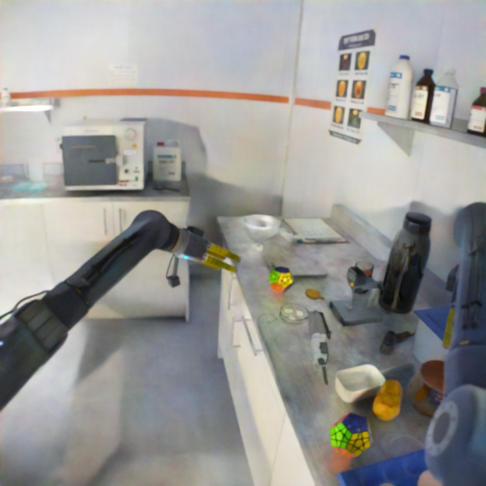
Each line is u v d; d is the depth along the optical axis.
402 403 0.755
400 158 1.413
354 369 0.804
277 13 2.345
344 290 1.228
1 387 0.352
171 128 2.541
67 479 1.289
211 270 3.089
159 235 0.778
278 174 2.872
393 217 1.481
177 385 1.919
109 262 0.684
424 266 1.046
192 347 2.235
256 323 1.021
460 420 0.289
